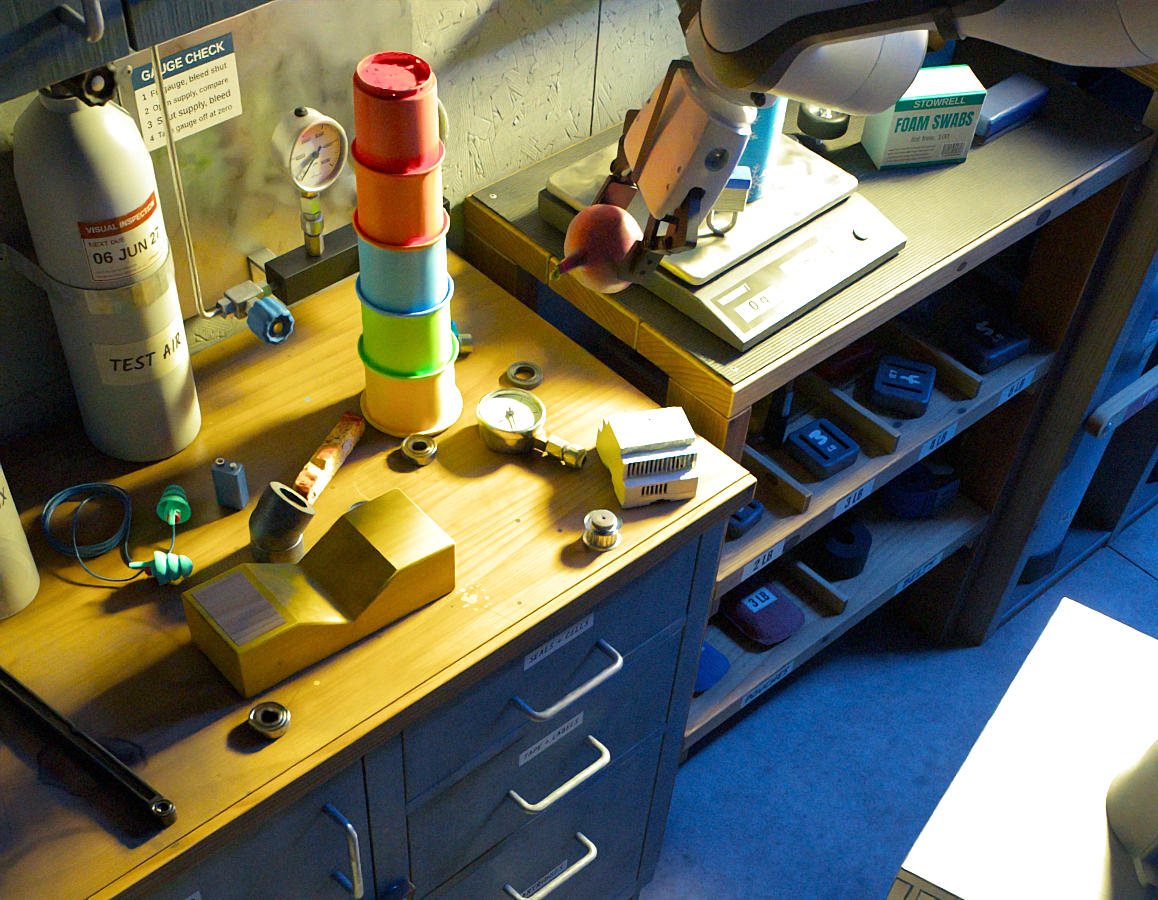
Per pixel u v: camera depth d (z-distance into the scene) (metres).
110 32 0.933
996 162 1.774
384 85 1.232
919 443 1.962
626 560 1.436
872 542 2.294
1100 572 2.754
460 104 1.572
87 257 1.255
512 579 1.411
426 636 1.365
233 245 1.478
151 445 1.434
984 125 1.770
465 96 1.570
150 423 1.412
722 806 2.401
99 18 0.878
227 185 1.425
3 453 1.441
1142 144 1.829
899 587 2.275
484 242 1.680
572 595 1.406
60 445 1.454
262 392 1.517
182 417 1.434
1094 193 1.825
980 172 1.760
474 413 1.527
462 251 1.723
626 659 1.641
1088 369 2.139
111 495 1.419
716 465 1.516
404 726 1.341
